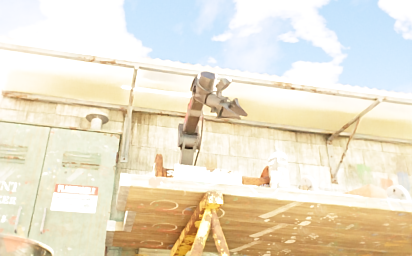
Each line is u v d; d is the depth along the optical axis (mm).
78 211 3186
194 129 1920
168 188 1387
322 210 1530
